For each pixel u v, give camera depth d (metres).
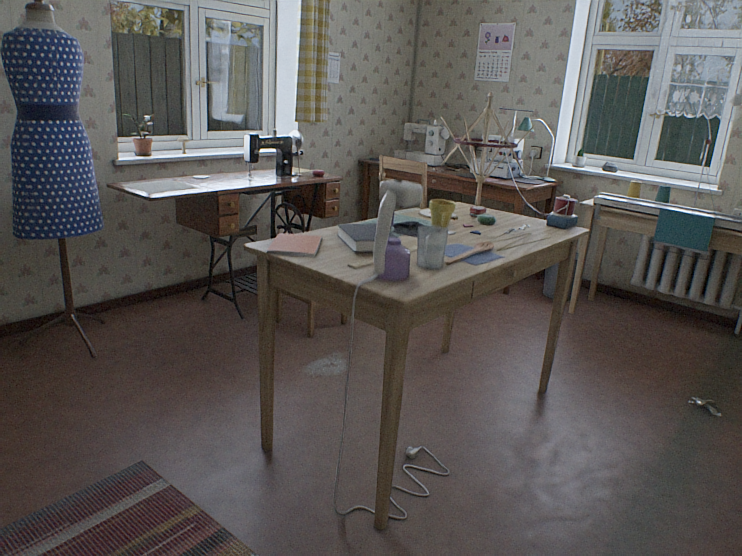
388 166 3.782
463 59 4.354
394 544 1.643
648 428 2.323
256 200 3.770
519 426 2.288
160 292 3.368
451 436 2.193
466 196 4.594
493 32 4.142
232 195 2.846
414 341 3.014
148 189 2.668
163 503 1.731
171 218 3.315
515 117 4.173
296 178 3.245
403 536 1.676
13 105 2.526
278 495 1.813
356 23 4.043
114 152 2.950
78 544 1.546
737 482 2.000
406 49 4.539
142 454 1.960
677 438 2.261
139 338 2.833
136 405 2.253
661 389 2.657
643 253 3.631
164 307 3.237
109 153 2.931
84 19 2.660
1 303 2.706
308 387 2.484
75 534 1.580
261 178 3.171
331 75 3.988
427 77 4.603
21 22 2.460
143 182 2.840
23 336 2.761
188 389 2.399
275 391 2.433
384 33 4.294
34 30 2.196
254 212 3.783
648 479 1.997
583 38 3.934
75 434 2.039
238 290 3.283
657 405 2.509
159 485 1.807
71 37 2.306
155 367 2.561
